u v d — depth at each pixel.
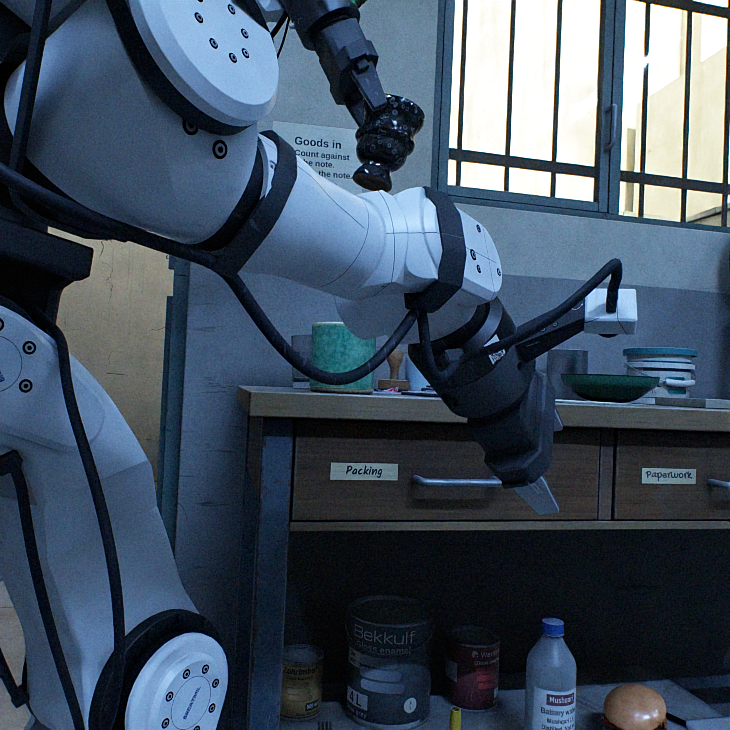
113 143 0.281
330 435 0.835
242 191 0.311
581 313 0.484
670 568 1.590
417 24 1.470
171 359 1.394
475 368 0.507
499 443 0.564
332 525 0.836
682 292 1.610
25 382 0.469
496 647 1.277
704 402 1.029
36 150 0.298
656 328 1.592
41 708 0.602
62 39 0.274
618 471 0.925
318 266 0.379
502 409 0.550
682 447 0.949
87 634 0.552
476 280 0.450
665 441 0.942
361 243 0.392
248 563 1.280
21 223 0.494
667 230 1.604
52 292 0.542
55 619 0.553
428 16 1.476
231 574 1.360
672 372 1.324
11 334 0.461
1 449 0.592
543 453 0.559
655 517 0.937
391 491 0.851
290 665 1.197
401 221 0.412
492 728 1.198
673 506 0.944
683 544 1.599
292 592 1.388
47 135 0.290
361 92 0.836
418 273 0.412
